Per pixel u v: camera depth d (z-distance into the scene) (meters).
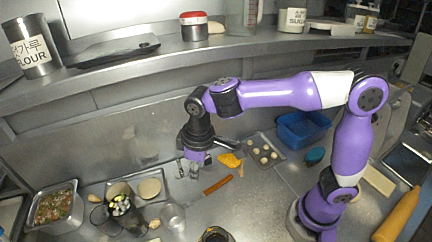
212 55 0.317
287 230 0.458
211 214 0.515
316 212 0.364
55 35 0.370
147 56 0.284
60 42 0.385
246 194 0.566
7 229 0.401
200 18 0.333
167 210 0.476
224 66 0.641
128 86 0.538
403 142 0.680
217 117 0.679
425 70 1.039
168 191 0.565
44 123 0.470
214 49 0.312
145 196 0.556
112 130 0.531
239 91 0.238
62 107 0.475
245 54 0.342
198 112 0.273
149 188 0.583
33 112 0.437
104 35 0.418
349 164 0.263
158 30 0.472
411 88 0.884
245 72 0.636
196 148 0.320
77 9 0.364
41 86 0.221
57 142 0.466
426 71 1.034
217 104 0.253
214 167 0.667
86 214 0.499
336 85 0.203
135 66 0.272
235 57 0.338
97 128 0.505
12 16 0.295
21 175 0.456
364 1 3.810
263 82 0.239
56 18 0.351
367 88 0.186
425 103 0.757
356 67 0.206
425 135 0.944
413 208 0.397
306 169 0.632
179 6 0.470
